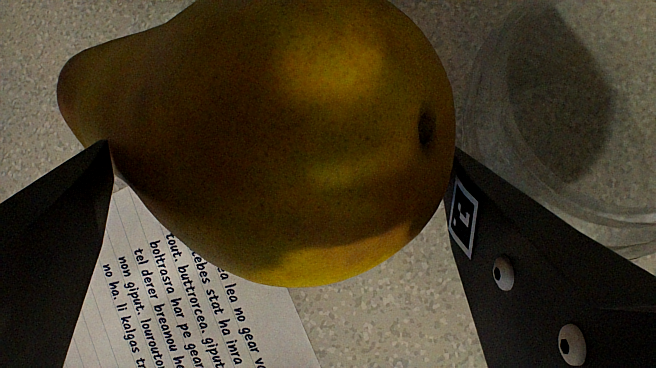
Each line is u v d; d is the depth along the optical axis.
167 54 0.103
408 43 0.103
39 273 0.093
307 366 0.227
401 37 0.102
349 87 0.092
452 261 0.224
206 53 0.096
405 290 0.225
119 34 0.271
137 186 0.113
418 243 0.228
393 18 0.103
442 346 0.219
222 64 0.094
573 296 0.082
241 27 0.095
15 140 0.272
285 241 0.098
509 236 0.099
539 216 0.100
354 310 0.228
